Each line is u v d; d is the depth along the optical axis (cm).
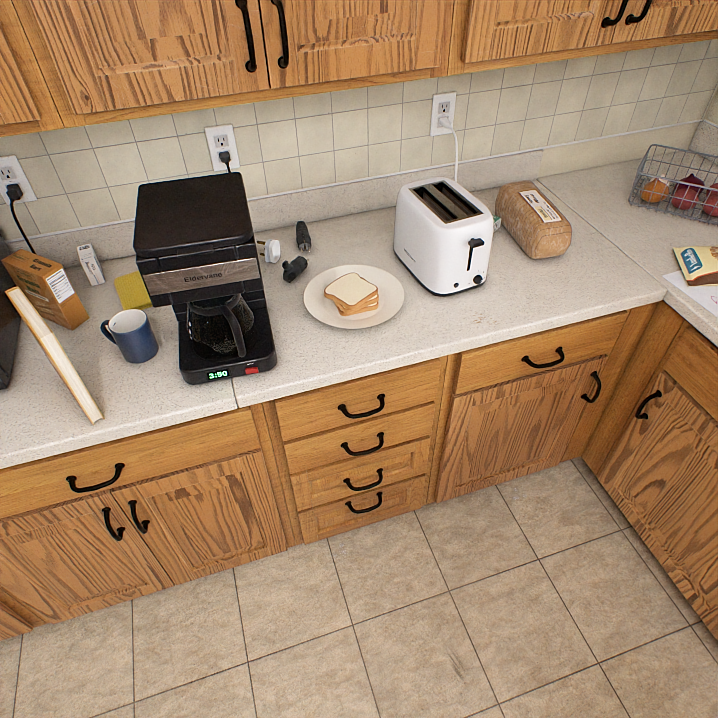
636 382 155.4
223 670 155.5
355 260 143.0
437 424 147.9
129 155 129.6
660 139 179.9
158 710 148.8
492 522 186.4
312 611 166.6
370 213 160.0
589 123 165.3
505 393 143.7
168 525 138.0
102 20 84.9
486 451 163.4
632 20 110.9
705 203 148.2
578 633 160.6
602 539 181.2
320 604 168.1
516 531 183.9
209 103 99.9
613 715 145.8
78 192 131.8
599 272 137.0
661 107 169.7
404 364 119.3
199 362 110.0
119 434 106.3
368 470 149.3
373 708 148.1
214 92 97.0
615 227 151.8
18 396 111.1
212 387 111.8
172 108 98.5
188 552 150.2
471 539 182.2
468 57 107.2
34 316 92.6
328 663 156.2
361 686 151.9
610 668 153.8
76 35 84.9
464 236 119.8
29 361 118.4
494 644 158.9
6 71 85.3
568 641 159.1
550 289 132.5
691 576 150.7
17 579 132.1
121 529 130.4
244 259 93.5
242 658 157.6
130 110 96.5
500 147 161.2
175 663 157.1
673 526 152.3
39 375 115.3
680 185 160.0
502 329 122.6
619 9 106.4
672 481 148.4
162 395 110.5
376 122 143.5
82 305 125.5
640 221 153.7
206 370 109.0
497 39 106.5
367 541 182.4
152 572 150.3
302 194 150.0
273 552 165.0
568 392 154.9
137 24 86.5
